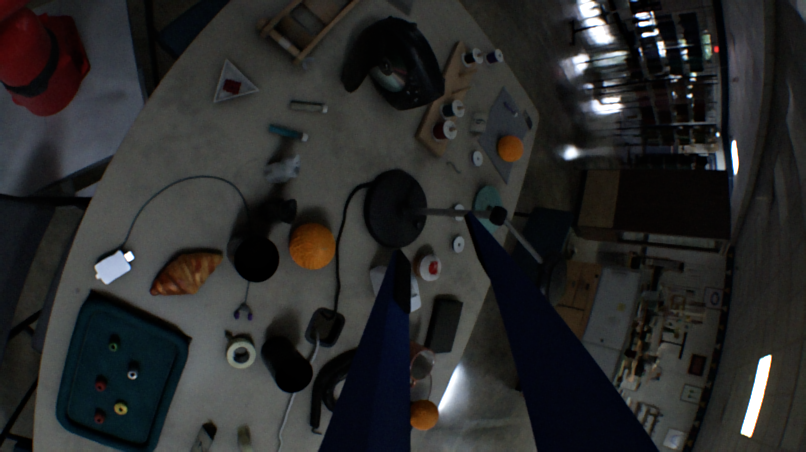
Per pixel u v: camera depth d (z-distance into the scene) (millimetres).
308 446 602
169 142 411
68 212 734
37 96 281
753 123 2998
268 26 456
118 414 353
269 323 542
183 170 431
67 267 317
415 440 822
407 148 710
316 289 598
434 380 841
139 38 809
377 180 653
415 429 816
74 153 393
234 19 442
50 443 259
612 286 2476
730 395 3141
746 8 1929
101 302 340
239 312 506
